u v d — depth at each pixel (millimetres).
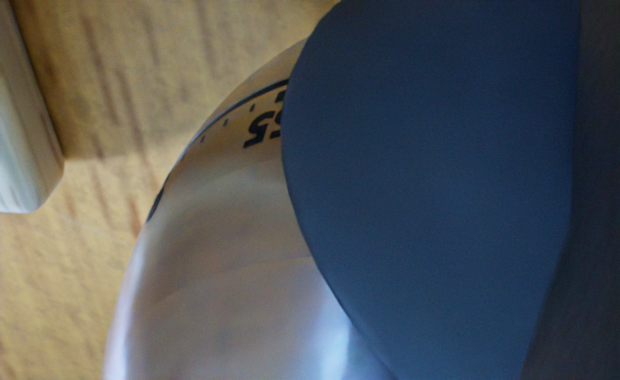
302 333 67
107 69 128
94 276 154
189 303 74
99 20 124
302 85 54
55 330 164
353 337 66
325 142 50
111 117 133
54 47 128
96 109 133
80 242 150
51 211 147
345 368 65
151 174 138
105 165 139
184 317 74
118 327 83
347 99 51
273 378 67
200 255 76
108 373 82
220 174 81
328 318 67
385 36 52
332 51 54
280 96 85
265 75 91
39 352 169
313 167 50
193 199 82
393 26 52
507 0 51
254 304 70
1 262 157
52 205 146
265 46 120
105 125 134
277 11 117
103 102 132
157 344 75
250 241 74
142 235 89
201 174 84
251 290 71
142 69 127
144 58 126
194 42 123
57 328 164
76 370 170
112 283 154
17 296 161
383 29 52
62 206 146
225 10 119
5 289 161
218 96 127
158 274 79
